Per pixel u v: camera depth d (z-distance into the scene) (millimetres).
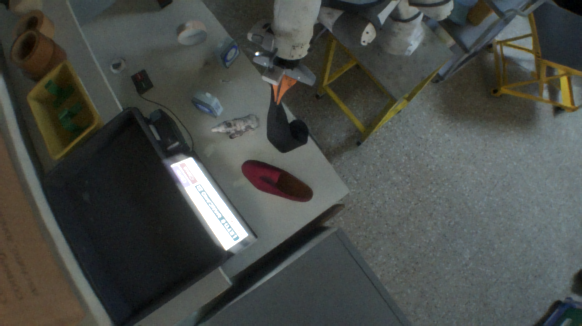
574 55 1453
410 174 1990
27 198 241
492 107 2062
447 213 1945
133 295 545
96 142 565
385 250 1914
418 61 1293
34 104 579
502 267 1875
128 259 556
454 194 1964
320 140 2033
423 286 1871
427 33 1317
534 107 2061
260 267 1487
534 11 1500
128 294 545
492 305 1834
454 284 1867
